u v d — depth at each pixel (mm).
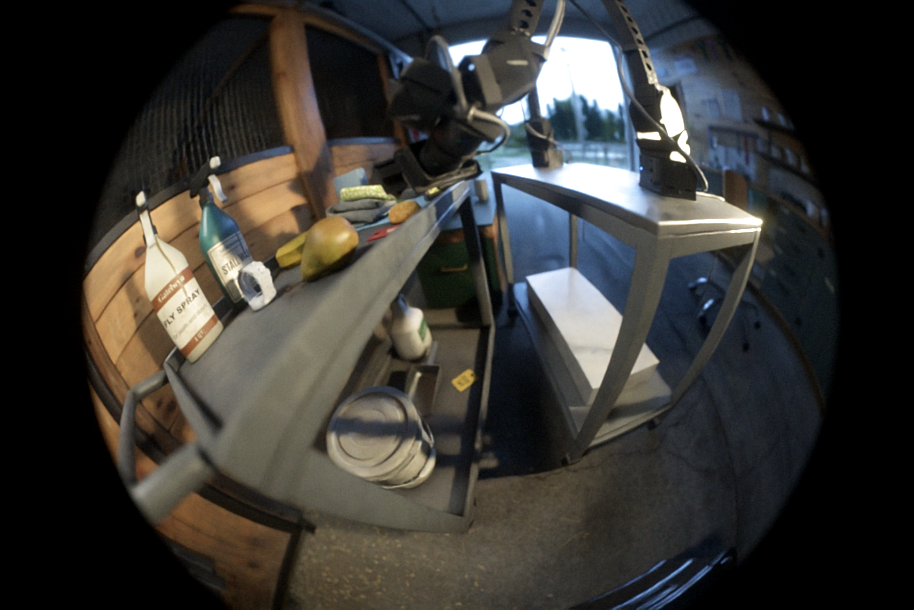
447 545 503
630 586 180
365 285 194
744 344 627
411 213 431
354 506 136
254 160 532
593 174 487
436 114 177
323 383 138
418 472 515
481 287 904
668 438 577
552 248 2023
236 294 292
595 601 192
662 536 293
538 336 913
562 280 1015
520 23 1663
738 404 478
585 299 875
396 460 418
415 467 497
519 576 370
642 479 507
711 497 284
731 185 566
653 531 329
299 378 118
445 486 546
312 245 260
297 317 218
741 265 235
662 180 251
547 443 751
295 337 121
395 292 245
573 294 917
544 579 339
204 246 222
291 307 245
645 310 240
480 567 421
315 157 842
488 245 1231
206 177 184
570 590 274
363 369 1253
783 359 386
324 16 389
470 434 674
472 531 538
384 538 529
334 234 267
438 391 836
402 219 432
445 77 153
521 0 90
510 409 910
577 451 537
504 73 148
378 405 547
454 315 1510
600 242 1967
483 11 1457
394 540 524
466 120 171
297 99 615
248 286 281
